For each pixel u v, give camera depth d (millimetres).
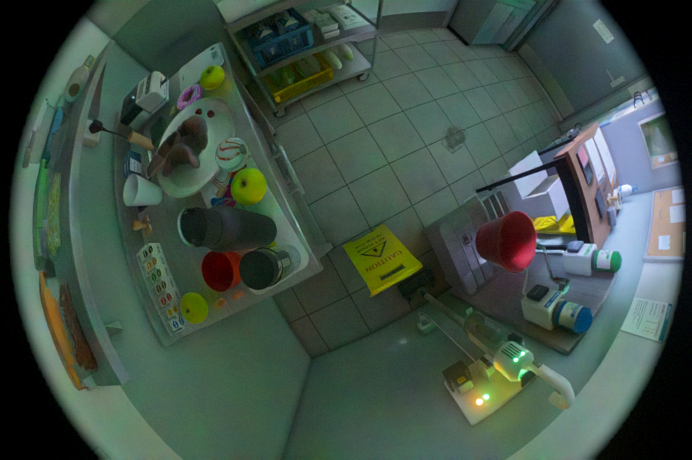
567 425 122
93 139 285
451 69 1382
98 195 331
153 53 573
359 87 1374
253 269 306
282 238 485
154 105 469
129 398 181
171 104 507
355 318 1320
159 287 431
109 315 262
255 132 502
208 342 595
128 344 280
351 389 814
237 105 502
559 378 198
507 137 1360
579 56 622
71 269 118
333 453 446
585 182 492
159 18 389
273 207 488
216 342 634
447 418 425
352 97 1371
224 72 508
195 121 424
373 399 686
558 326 415
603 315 280
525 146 1357
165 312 447
